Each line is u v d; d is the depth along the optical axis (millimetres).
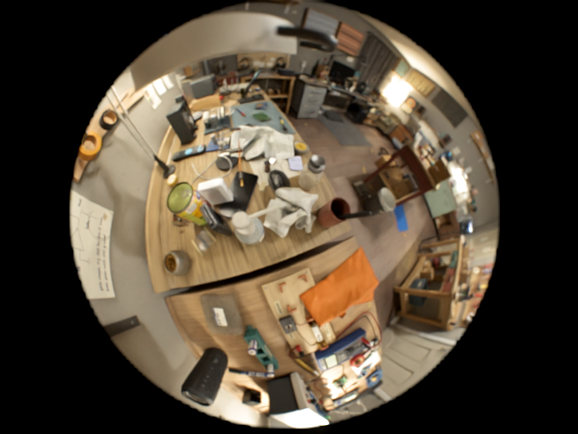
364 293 254
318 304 235
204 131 374
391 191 1138
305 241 304
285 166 369
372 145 1910
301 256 379
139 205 188
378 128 2439
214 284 309
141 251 164
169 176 301
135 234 157
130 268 110
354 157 1620
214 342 174
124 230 121
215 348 162
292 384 110
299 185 354
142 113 134
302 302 242
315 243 305
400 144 1439
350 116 2088
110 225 77
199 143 366
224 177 331
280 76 1025
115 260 74
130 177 151
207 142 371
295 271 277
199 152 334
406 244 1274
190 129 326
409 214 1482
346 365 169
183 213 186
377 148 1918
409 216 1466
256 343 171
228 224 291
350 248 313
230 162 326
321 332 216
